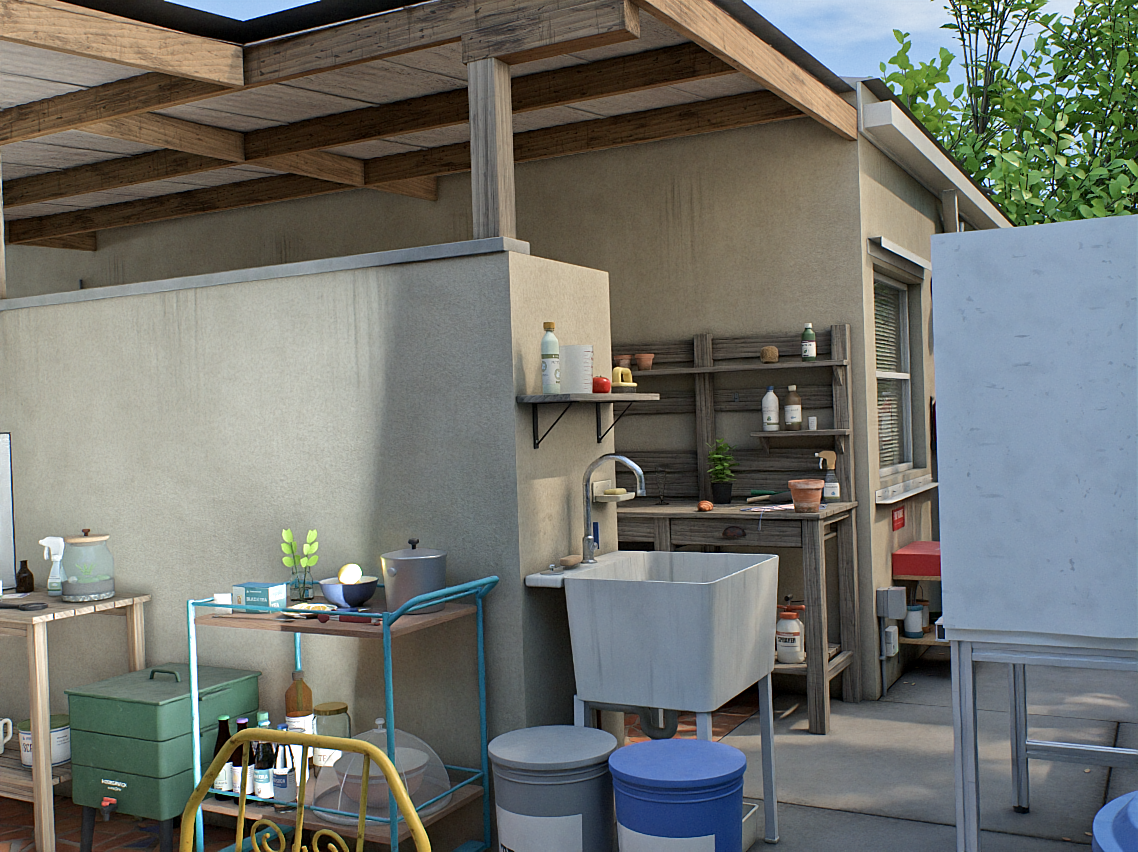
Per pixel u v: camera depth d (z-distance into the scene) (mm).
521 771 2722
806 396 5062
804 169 5063
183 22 3571
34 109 4095
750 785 3905
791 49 4242
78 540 3667
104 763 3302
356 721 3405
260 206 6606
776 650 4903
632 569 3468
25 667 4135
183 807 3252
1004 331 2527
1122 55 12055
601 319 3602
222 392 3633
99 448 3916
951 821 3502
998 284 2530
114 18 3265
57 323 4003
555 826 2709
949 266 2568
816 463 5048
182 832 1464
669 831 2550
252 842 1420
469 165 5177
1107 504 2423
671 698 2946
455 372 3203
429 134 4994
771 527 4568
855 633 4933
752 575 3154
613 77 3937
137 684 3414
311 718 3376
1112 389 2418
